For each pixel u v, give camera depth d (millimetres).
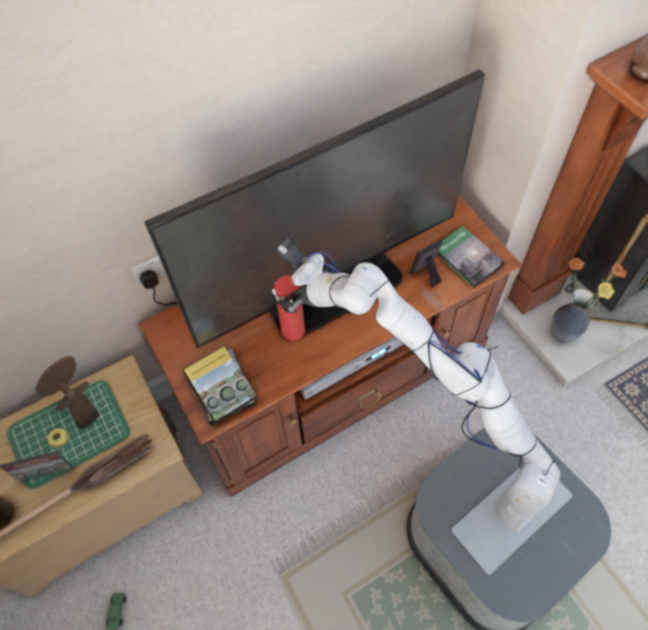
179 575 2139
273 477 2293
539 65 1713
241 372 1847
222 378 1838
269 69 1597
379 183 1721
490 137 2030
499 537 1876
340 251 1866
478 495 1946
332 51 1662
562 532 1892
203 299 1686
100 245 1730
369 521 2206
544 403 2421
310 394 2076
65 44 1301
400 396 2432
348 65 1725
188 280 1595
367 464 2311
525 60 1750
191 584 2125
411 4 1692
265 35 1522
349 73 1748
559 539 1883
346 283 1349
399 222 1921
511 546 1864
